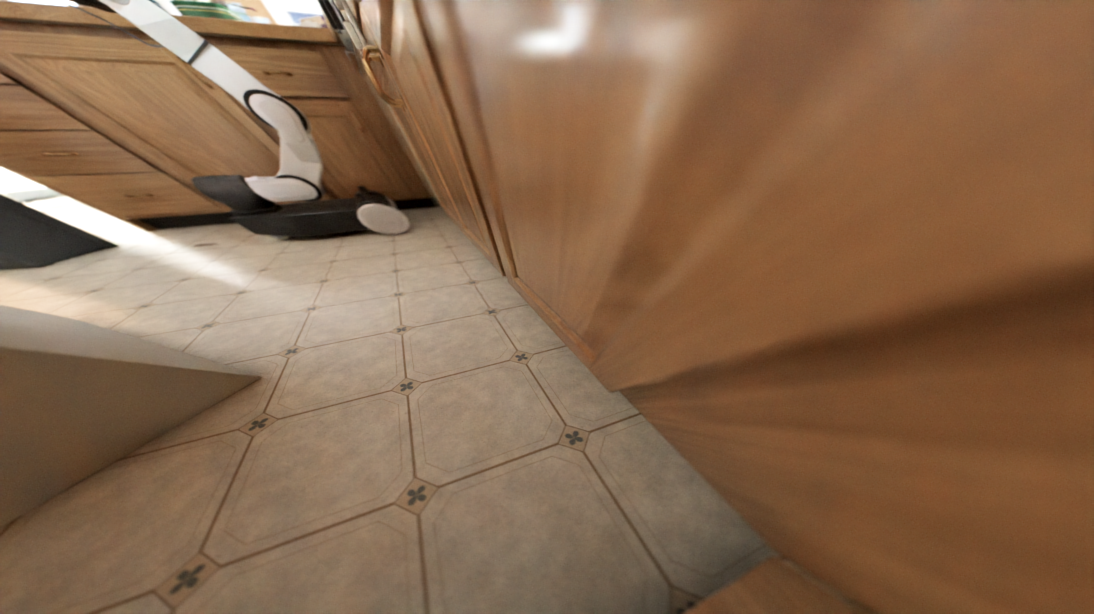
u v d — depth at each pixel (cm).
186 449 32.5
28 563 23.7
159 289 70.7
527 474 29.4
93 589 22.2
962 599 8.5
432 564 23.2
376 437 33.4
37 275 80.4
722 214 7.5
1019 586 6.9
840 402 8.4
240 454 31.9
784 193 5.4
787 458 12.0
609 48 7.2
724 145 6.3
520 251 28.9
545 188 15.2
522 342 49.0
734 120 5.8
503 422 34.9
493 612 20.7
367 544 24.4
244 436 33.9
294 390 40.2
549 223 17.5
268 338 51.4
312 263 84.8
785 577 16.2
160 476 29.9
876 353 6.9
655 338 13.2
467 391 39.4
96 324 56.7
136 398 30.6
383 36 30.4
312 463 30.8
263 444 32.9
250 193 89.7
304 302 63.3
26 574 23.1
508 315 56.9
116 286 72.7
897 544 9.4
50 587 22.4
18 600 21.7
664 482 28.4
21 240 83.7
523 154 15.3
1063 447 5.1
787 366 9.4
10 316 39.2
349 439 33.3
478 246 62.6
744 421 13.2
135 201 107.9
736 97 5.6
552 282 24.5
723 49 5.1
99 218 149.6
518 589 21.8
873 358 7.0
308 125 80.6
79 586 22.4
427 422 35.1
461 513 26.3
